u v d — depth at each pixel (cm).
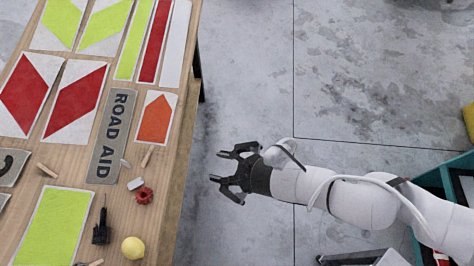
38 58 114.9
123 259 87.3
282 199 52.7
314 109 211.1
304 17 248.8
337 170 192.3
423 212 39.6
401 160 197.4
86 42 120.4
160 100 109.7
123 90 110.6
